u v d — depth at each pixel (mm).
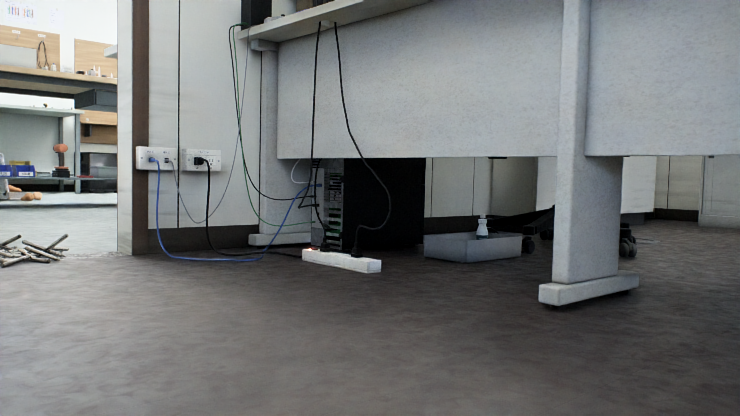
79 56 6694
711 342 1002
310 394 721
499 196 3003
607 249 1329
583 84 1219
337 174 2032
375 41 1701
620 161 1346
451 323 1089
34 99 6440
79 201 4774
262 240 2072
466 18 1457
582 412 686
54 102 6571
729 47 1033
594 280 1298
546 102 1299
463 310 1198
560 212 1235
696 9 1071
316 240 2127
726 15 1035
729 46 1033
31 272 1507
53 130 6581
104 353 861
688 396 746
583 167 1239
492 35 1401
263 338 959
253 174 2124
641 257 2110
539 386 769
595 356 906
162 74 1885
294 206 2159
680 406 712
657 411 694
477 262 1883
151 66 1861
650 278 1654
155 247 1897
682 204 4208
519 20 1345
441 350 917
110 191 7017
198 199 1991
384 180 2132
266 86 2057
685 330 1080
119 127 1909
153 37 1859
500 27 1384
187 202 1966
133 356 851
